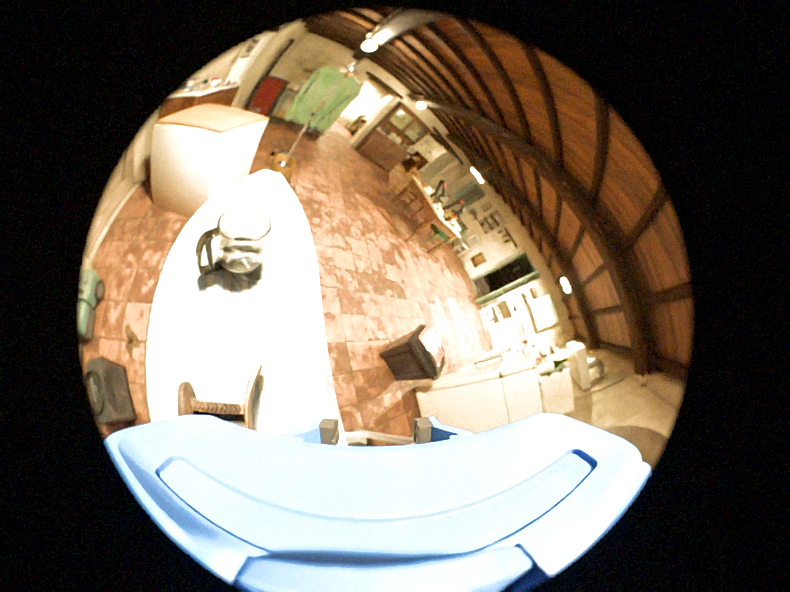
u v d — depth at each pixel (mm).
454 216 2565
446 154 4372
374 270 2020
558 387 810
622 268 502
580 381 987
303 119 851
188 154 298
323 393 319
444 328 2690
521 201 2392
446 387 1454
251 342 260
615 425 301
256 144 757
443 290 3246
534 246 3677
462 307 3684
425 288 2738
